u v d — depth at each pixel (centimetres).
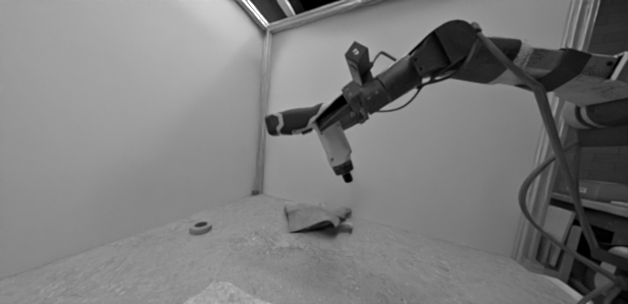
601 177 127.9
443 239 55.5
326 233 53.6
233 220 57.2
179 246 41.3
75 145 34.2
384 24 59.7
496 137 48.4
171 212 52.4
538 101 22.4
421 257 45.1
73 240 35.4
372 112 28.4
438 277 38.1
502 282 38.2
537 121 44.7
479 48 21.1
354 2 61.2
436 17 53.0
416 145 57.4
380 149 62.7
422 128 56.4
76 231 35.6
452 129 52.8
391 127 60.6
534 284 38.4
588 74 19.1
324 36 70.0
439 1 52.5
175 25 47.5
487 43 19.8
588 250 132.7
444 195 54.7
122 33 38.3
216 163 65.1
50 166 31.9
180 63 49.8
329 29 68.9
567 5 41.4
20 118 28.7
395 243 51.1
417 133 57.1
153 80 44.5
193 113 54.9
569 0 41.2
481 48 21.2
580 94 21.3
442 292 33.9
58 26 30.9
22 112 28.8
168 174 50.3
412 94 57.1
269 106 85.3
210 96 59.6
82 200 35.9
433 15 53.4
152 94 44.6
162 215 50.2
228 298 23.4
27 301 25.6
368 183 65.3
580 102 22.3
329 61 69.7
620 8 120.1
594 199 111.3
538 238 43.8
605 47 123.8
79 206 35.6
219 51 60.8
